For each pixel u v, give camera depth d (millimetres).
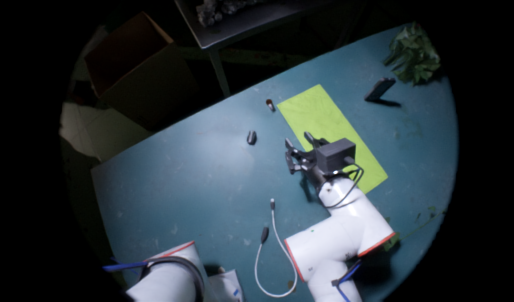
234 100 656
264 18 767
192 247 349
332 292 248
